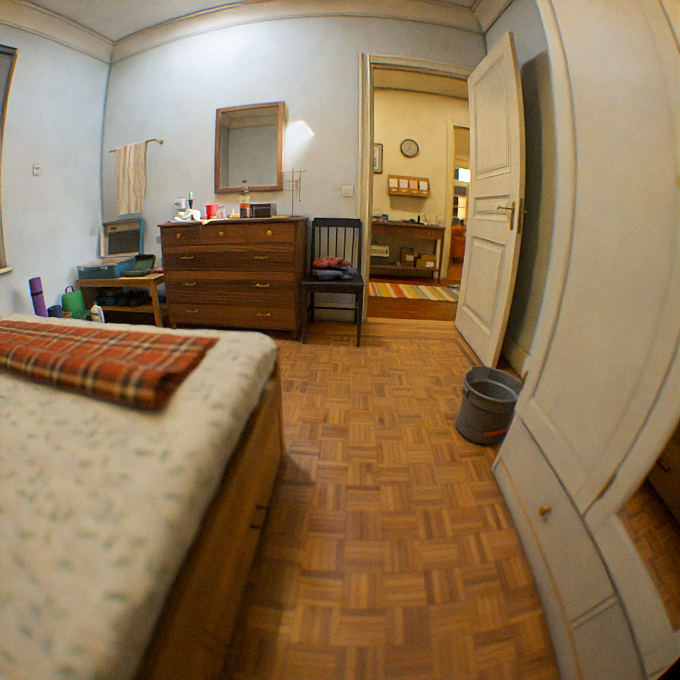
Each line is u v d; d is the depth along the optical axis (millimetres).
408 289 3717
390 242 4385
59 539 226
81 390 530
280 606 546
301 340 2223
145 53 1888
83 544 230
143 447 425
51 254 1914
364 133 2073
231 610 464
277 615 518
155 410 542
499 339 1646
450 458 1087
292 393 1571
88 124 1976
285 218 1904
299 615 521
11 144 1207
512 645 323
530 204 1569
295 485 989
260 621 495
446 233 4221
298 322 2173
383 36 1742
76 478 337
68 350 701
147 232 2532
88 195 2253
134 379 535
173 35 1792
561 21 358
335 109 2036
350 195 2262
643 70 195
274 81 1984
